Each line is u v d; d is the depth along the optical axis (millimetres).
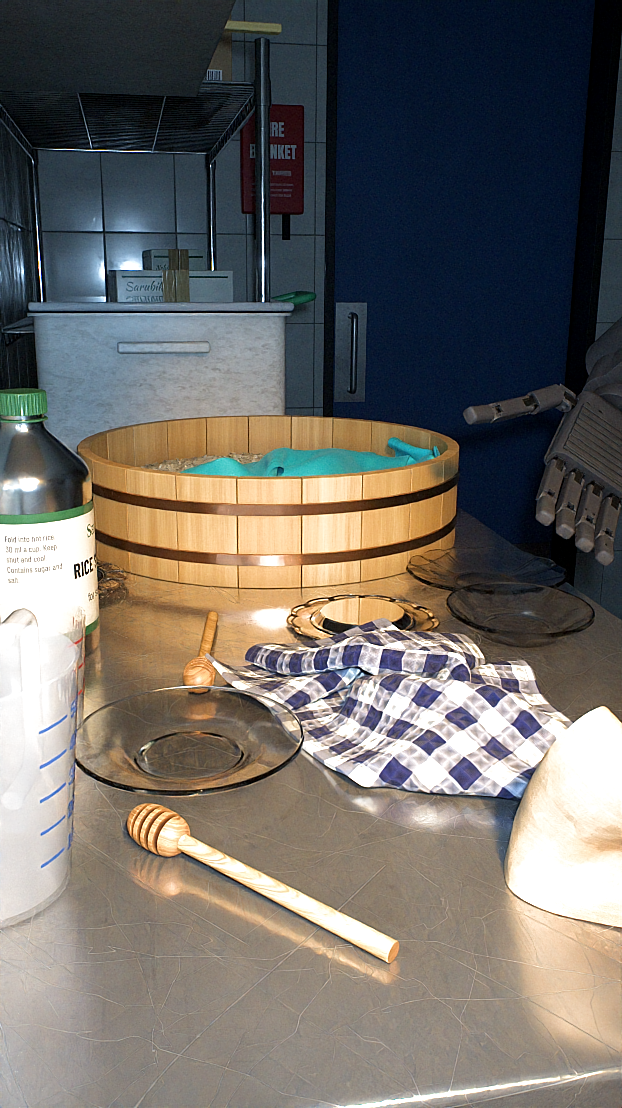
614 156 2953
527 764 556
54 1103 347
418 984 406
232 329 1287
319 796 552
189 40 849
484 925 443
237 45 2687
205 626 788
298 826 522
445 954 424
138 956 422
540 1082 359
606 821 439
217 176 2771
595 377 893
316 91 2757
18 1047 372
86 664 736
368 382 3130
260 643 738
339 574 925
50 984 405
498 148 3001
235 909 453
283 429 1281
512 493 3323
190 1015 388
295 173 2766
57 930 438
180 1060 366
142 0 726
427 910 453
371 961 419
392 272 3048
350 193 2961
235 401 1313
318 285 2903
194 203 2780
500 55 2927
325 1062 365
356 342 3027
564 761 450
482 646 776
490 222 3059
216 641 783
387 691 608
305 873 481
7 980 407
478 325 3142
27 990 401
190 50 888
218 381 1302
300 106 2721
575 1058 368
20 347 2334
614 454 858
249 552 906
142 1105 346
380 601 850
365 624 788
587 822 445
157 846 484
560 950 427
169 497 910
